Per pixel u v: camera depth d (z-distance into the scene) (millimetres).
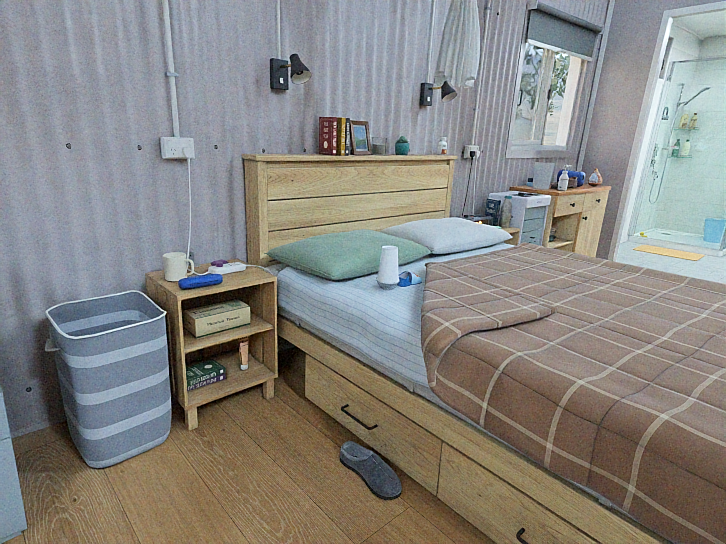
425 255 2178
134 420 1583
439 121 2858
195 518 1396
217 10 1825
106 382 1485
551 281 1910
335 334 1710
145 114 1744
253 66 1975
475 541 1360
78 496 1466
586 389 1068
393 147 2657
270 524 1384
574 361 1224
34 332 1681
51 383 1772
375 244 1998
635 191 5373
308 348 1894
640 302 1706
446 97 2616
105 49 1627
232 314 1849
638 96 3803
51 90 1548
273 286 1871
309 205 2187
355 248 1912
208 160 1941
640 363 1235
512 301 1549
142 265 1868
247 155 1979
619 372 1180
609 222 4114
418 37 2581
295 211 2142
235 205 2090
